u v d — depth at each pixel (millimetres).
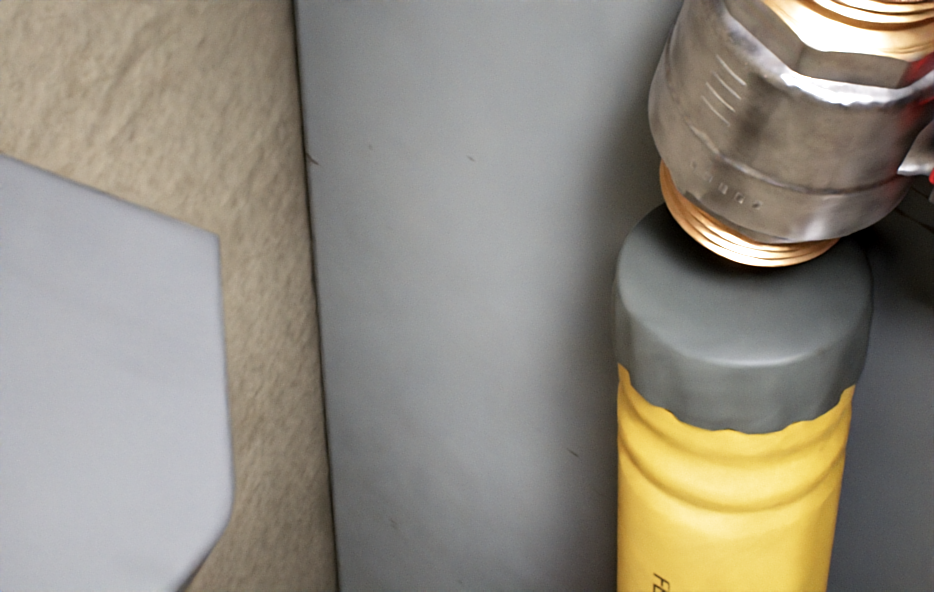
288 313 427
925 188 266
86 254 88
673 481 285
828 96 216
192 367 84
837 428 285
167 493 75
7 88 301
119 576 69
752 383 262
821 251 254
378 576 505
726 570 296
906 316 287
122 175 341
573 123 311
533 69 308
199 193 366
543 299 354
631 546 308
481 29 310
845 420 288
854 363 272
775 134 223
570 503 402
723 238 249
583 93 304
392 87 340
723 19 220
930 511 317
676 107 234
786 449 276
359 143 361
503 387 388
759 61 218
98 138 329
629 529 306
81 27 308
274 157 383
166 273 90
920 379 295
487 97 322
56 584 67
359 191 373
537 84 310
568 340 358
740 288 268
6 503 69
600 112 304
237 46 349
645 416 280
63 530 69
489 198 343
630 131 302
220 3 337
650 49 285
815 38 212
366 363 423
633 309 269
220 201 375
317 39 346
